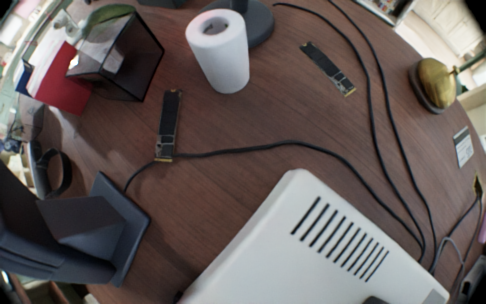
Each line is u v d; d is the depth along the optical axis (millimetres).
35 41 384
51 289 479
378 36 169
